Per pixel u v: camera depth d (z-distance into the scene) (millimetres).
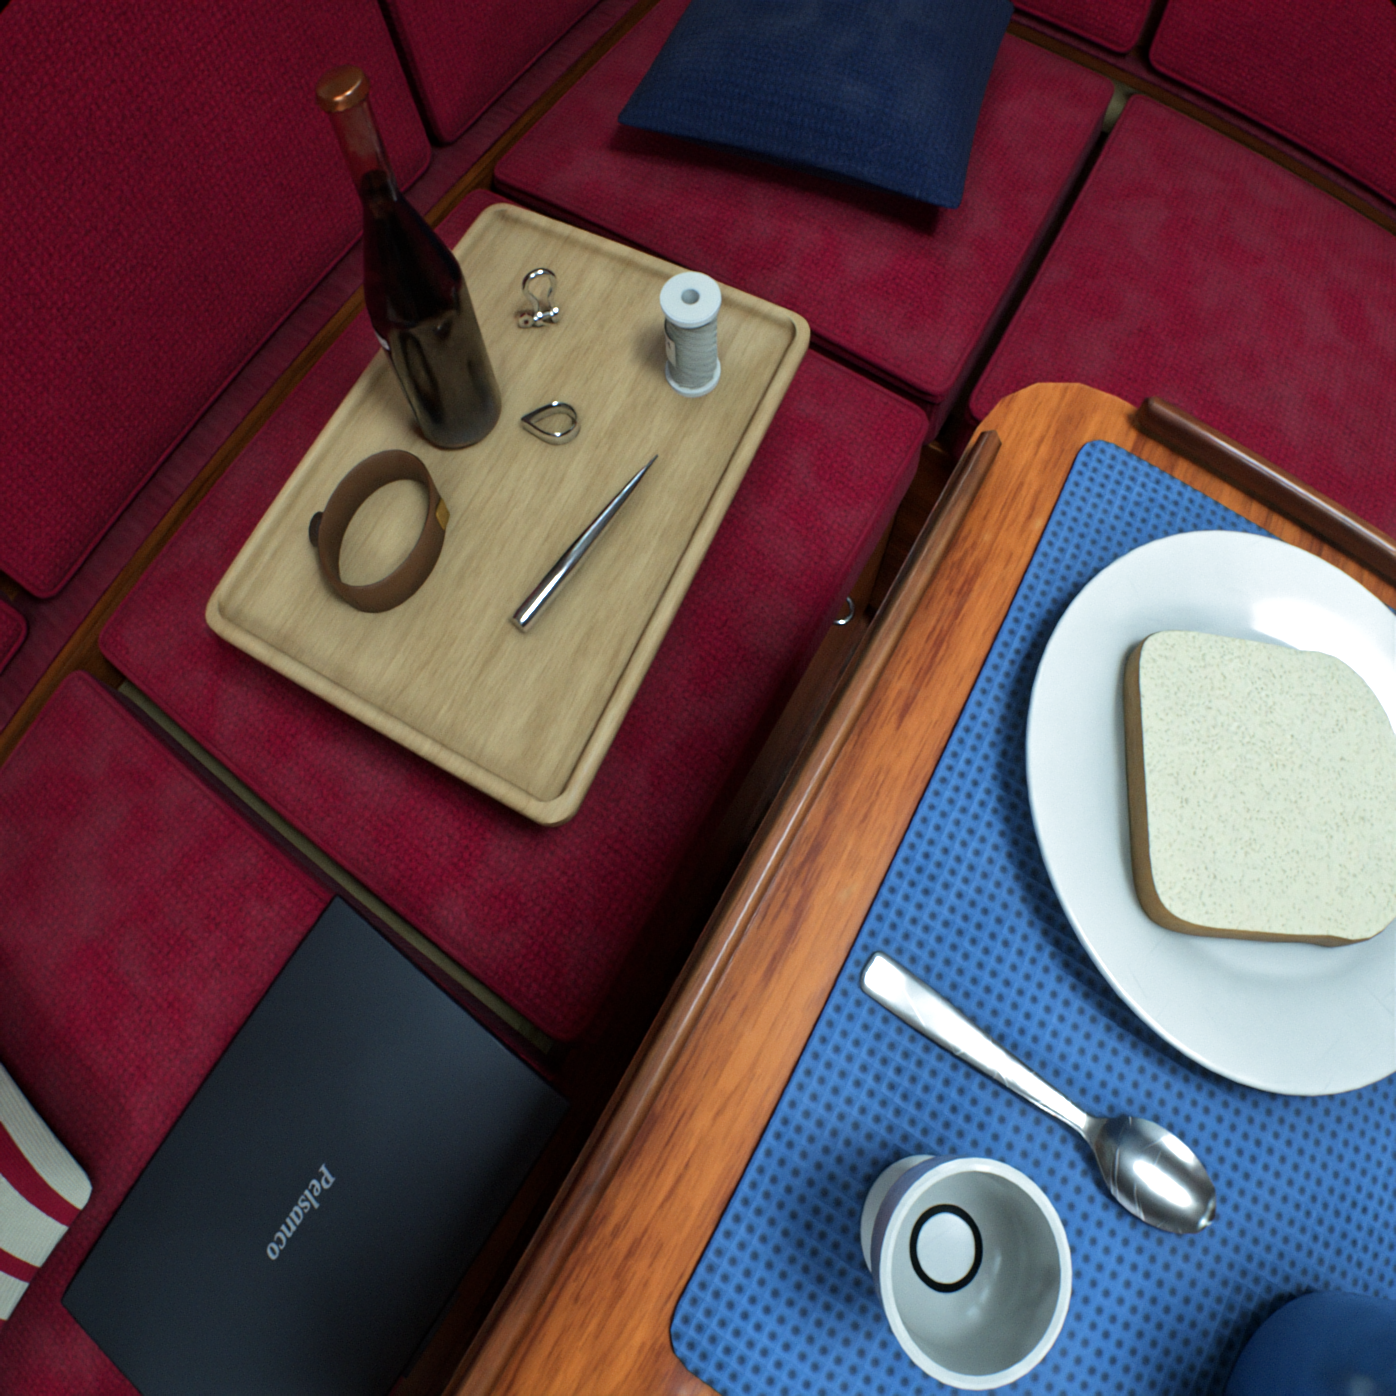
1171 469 341
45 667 653
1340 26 701
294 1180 506
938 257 770
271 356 753
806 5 730
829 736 290
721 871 1034
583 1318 247
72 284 562
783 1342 240
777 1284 246
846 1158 257
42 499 618
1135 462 339
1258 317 732
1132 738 285
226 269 674
